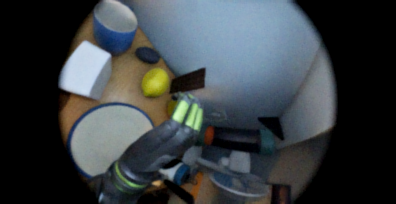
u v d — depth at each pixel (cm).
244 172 20.1
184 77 24.0
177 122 7.3
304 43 7.2
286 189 23.2
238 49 16.4
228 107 39.0
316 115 8.5
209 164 30.2
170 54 24.0
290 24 6.6
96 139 7.9
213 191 49.7
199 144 24.0
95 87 5.9
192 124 9.0
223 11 10.5
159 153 6.7
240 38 14.0
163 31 17.4
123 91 13.9
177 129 7.2
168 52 23.5
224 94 32.3
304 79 12.1
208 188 53.3
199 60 23.1
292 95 18.2
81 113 6.3
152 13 13.0
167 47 21.9
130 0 9.2
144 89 15.7
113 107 11.1
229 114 44.4
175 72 30.8
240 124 50.8
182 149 8.7
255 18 9.3
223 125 62.0
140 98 17.8
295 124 16.6
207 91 34.4
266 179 37.6
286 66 13.4
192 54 22.0
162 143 6.6
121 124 12.8
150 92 16.2
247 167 21.3
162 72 17.6
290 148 41.1
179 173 16.2
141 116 16.7
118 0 7.5
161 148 6.8
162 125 6.7
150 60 18.1
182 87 23.0
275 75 16.9
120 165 5.0
